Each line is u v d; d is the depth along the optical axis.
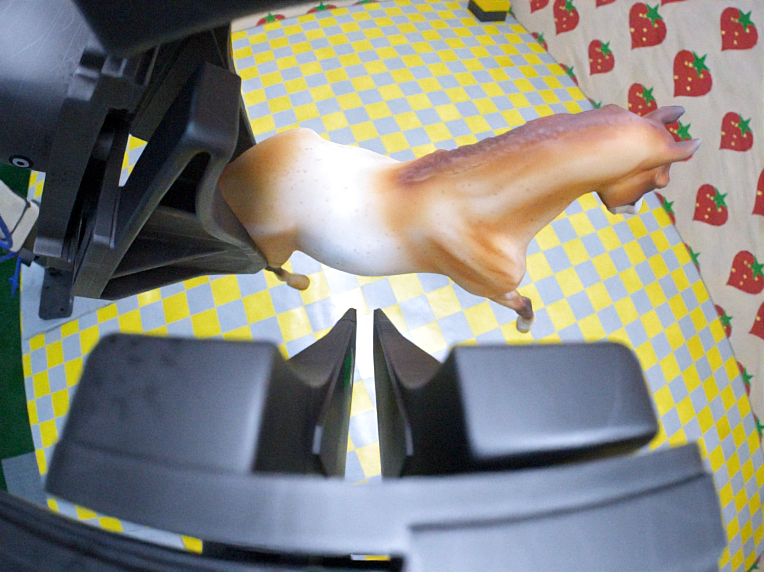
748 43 0.294
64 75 0.064
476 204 0.115
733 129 0.384
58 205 0.083
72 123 0.060
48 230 0.092
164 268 0.142
